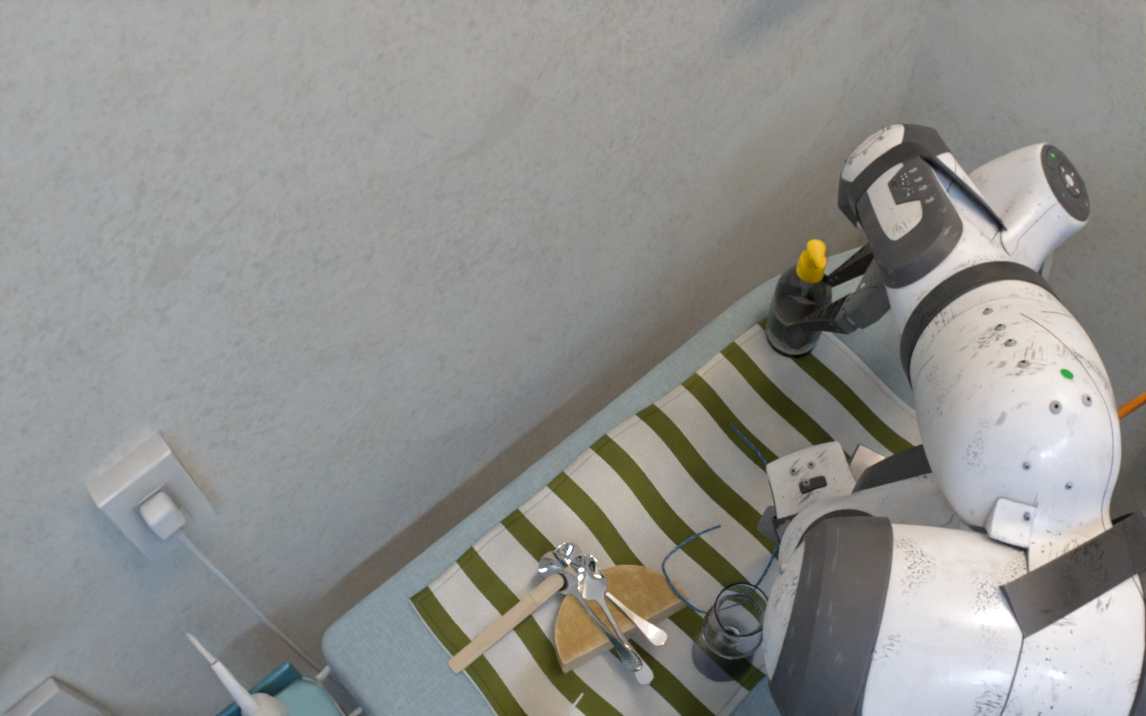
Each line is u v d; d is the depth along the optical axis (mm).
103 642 807
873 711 383
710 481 1008
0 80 420
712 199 1123
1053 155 696
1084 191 705
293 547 957
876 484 640
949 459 426
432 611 931
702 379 1073
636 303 1161
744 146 1091
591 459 1021
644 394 1064
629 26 790
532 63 737
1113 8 972
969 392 425
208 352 685
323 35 571
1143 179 1084
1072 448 392
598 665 904
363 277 765
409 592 942
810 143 1218
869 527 417
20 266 506
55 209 502
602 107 844
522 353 1041
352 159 667
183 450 733
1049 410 395
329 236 703
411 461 1020
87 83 465
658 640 881
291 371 774
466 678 897
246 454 800
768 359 1088
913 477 628
